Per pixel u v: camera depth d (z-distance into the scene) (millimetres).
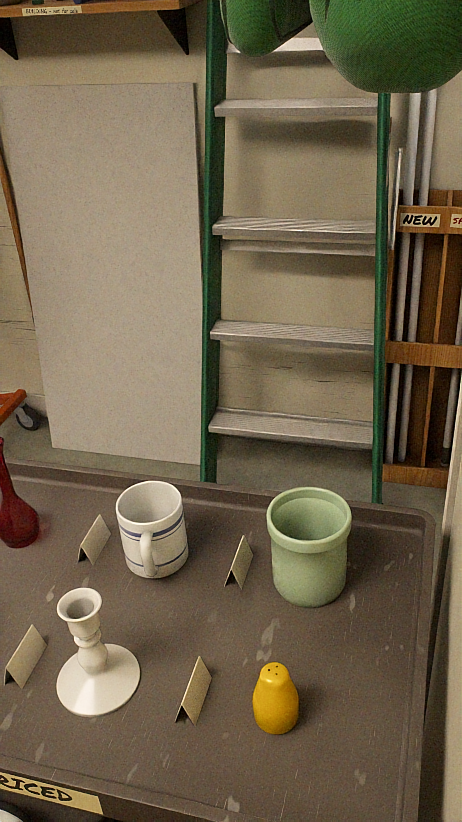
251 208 2192
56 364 2537
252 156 2106
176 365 2411
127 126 2121
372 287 2229
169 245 2240
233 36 508
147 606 894
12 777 707
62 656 841
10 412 2676
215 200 1972
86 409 2583
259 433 2181
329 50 481
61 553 980
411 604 871
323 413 2531
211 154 1894
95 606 745
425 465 2448
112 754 737
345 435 2131
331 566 842
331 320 2327
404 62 463
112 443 2615
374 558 936
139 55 2034
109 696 781
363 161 2032
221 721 760
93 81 2108
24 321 2655
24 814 1005
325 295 2285
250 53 515
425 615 821
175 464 2570
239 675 804
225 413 2264
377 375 2009
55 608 901
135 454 2608
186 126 2076
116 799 676
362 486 2408
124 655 825
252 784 702
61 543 996
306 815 675
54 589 927
